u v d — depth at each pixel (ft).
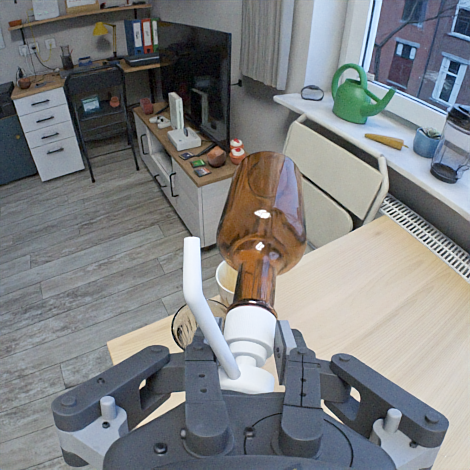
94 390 0.305
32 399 3.336
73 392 0.294
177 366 0.404
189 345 0.438
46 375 3.620
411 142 2.751
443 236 2.431
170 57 5.283
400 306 1.820
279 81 3.550
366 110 2.817
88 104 6.618
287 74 3.774
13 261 5.170
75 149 7.049
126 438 0.242
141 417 0.356
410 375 1.462
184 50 4.648
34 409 3.239
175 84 5.500
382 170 2.455
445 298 1.847
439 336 1.631
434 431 0.234
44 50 6.713
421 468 0.239
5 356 3.748
